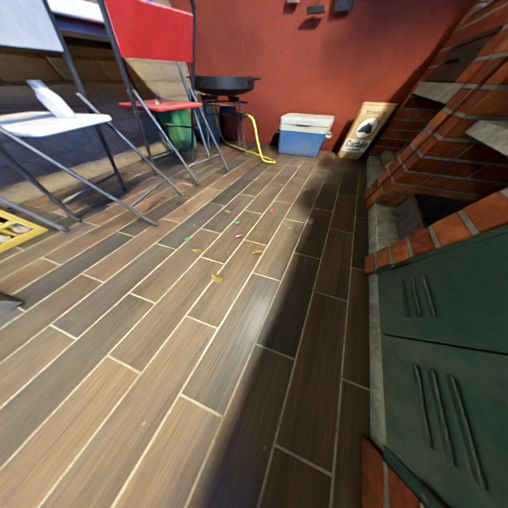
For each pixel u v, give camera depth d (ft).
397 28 2.926
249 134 5.557
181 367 1.306
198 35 3.820
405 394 0.942
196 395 1.192
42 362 1.315
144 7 1.645
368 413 1.140
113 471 0.959
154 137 4.473
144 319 1.557
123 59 3.021
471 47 1.973
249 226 2.546
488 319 0.758
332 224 2.609
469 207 1.086
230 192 3.280
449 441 0.690
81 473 0.953
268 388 1.225
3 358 1.330
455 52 2.327
